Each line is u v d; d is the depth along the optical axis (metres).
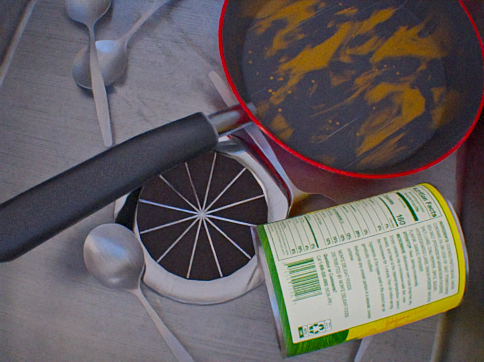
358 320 0.252
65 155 0.339
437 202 0.262
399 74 0.362
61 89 0.353
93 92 0.339
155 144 0.279
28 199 0.255
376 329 0.261
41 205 0.255
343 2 0.378
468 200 0.330
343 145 0.345
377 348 0.311
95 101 0.337
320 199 0.330
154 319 0.302
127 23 0.369
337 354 0.310
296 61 0.361
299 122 0.348
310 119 0.349
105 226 0.316
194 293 0.316
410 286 0.249
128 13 0.372
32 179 0.333
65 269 0.318
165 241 0.326
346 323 0.252
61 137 0.342
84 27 0.367
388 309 0.252
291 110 0.350
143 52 0.363
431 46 0.371
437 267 0.249
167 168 0.283
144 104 0.351
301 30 0.369
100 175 0.267
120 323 0.310
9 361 0.298
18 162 0.336
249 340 0.310
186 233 0.327
